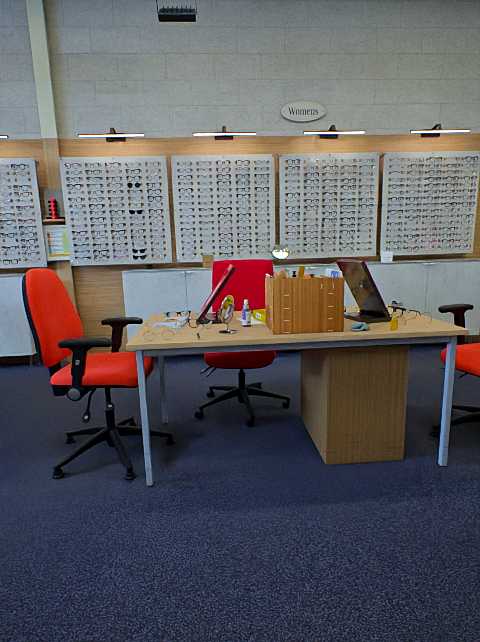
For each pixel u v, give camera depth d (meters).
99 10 3.631
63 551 1.560
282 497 1.851
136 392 3.247
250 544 1.567
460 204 4.060
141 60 3.732
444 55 3.905
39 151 3.806
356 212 4.003
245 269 2.973
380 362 2.013
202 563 1.481
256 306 2.960
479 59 3.934
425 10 3.816
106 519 1.737
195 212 3.897
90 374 2.018
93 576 1.437
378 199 4.112
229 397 2.810
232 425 2.603
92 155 3.845
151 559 1.507
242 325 2.101
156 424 2.651
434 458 2.141
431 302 4.049
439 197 3.973
